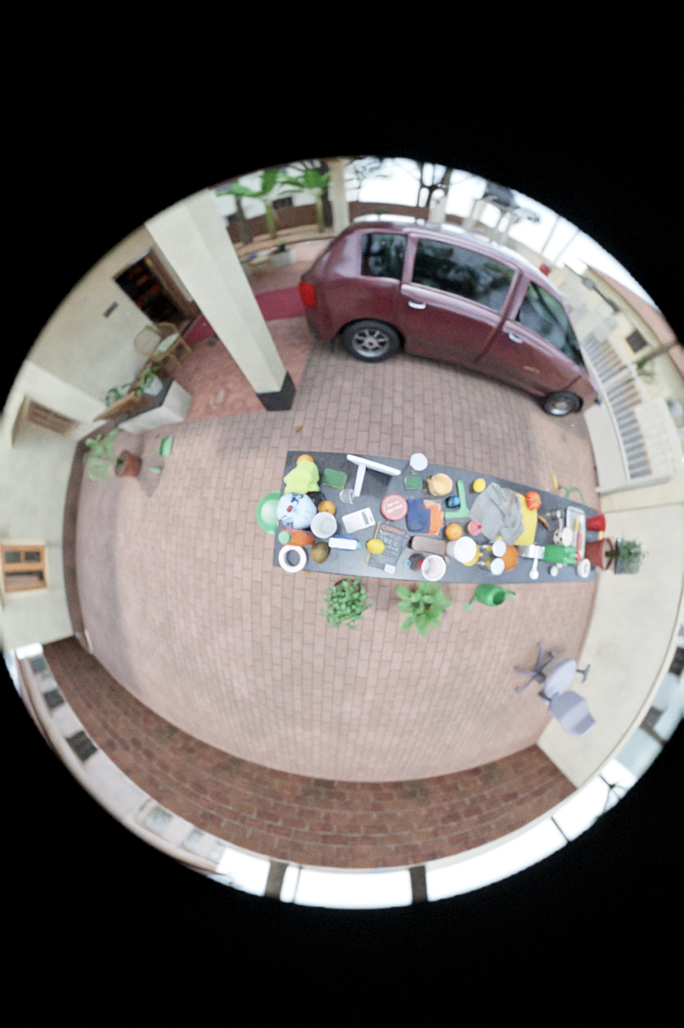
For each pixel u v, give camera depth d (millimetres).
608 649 1166
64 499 1338
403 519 893
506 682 1644
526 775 976
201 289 374
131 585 1703
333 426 1746
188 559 1712
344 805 1138
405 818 880
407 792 1342
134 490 1746
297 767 1607
